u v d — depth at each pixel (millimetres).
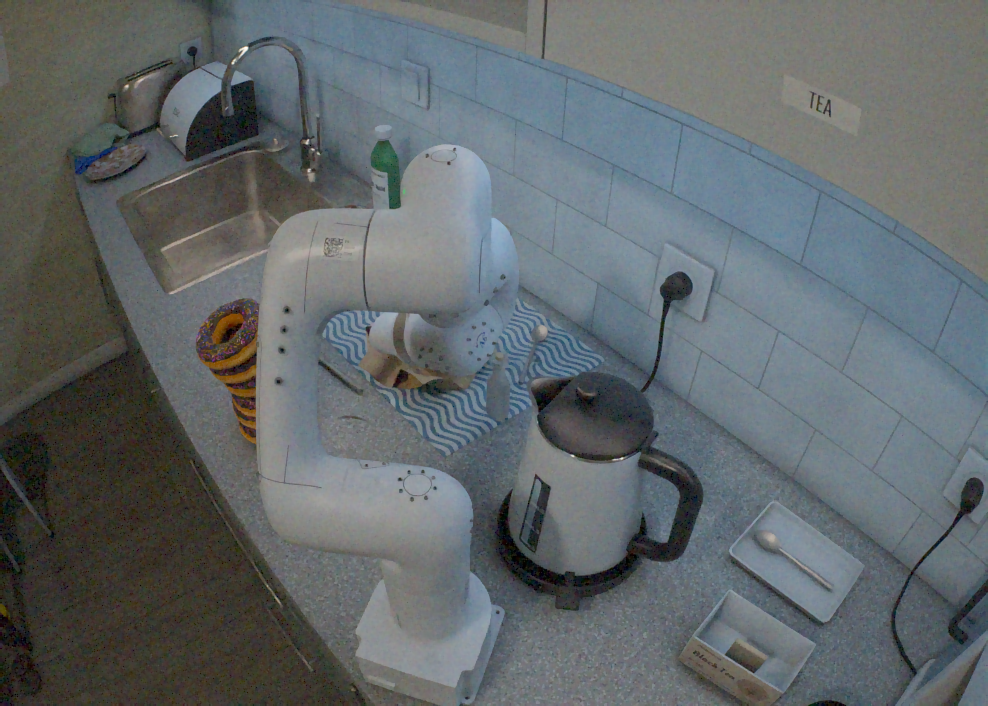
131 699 1328
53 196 1835
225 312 819
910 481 718
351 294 507
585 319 1109
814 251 726
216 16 1873
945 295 599
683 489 640
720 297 871
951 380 626
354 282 500
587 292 1078
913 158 301
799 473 874
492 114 1070
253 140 1695
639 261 961
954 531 670
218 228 1670
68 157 1791
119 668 1398
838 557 778
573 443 644
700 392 971
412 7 584
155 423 2122
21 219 1759
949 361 621
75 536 1718
